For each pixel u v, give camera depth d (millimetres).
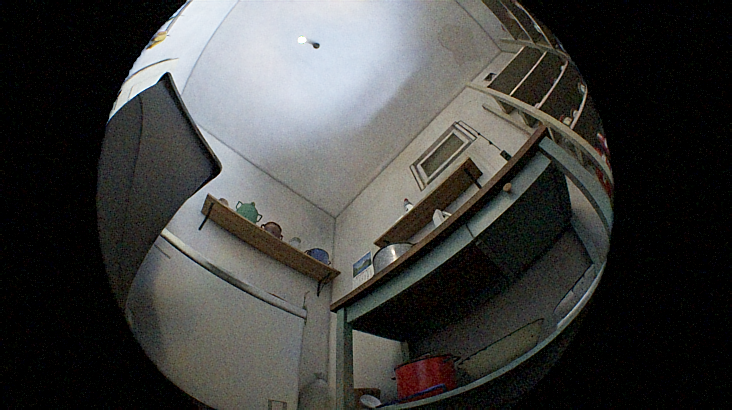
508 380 552
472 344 879
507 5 765
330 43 2030
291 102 2382
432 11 1769
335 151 2730
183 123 608
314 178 2919
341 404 635
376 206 2514
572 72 635
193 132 655
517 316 770
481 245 712
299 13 1794
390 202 2326
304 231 2634
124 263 273
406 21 1875
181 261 866
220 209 1747
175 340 568
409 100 2400
